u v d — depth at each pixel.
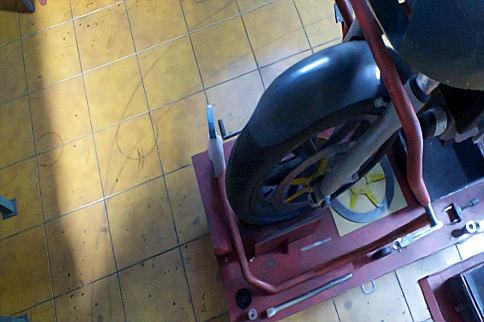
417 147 0.535
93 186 1.528
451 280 1.354
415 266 1.393
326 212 1.249
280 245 1.193
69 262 1.449
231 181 0.835
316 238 1.228
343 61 0.623
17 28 1.749
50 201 1.518
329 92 0.624
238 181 0.803
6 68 1.694
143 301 1.400
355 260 1.204
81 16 1.755
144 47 1.694
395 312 1.354
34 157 1.572
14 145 1.591
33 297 1.420
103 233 1.474
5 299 1.422
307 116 0.639
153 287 1.412
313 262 1.208
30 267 1.450
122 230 1.474
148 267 1.432
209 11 1.731
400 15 0.499
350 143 0.793
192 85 1.632
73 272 1.439
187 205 1.491
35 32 1.739
